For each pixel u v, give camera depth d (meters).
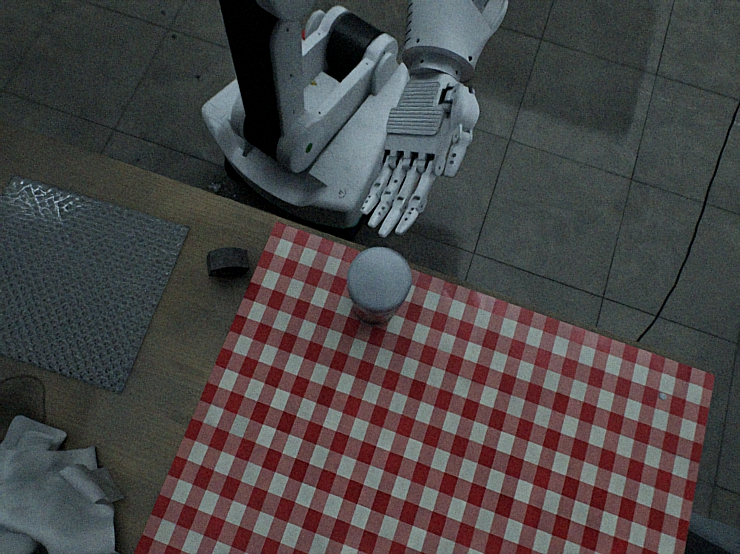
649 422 0.527
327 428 0.521
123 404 0.526
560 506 0.505
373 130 1.077
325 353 0.541
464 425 0.524
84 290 0.556
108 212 0.579
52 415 0.522
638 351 0.546
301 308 0.553
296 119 0.922
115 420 0.522
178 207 0.582
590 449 0.520
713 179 1.462
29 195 0.583
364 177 1.052
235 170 1.195
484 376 0.537
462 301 0.557
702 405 0.532
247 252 0.542
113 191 0.586
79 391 0.528
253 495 0.504
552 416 0.527
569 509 0.505
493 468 0.513
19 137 0.602
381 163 0.436
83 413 0.523
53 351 0.538
